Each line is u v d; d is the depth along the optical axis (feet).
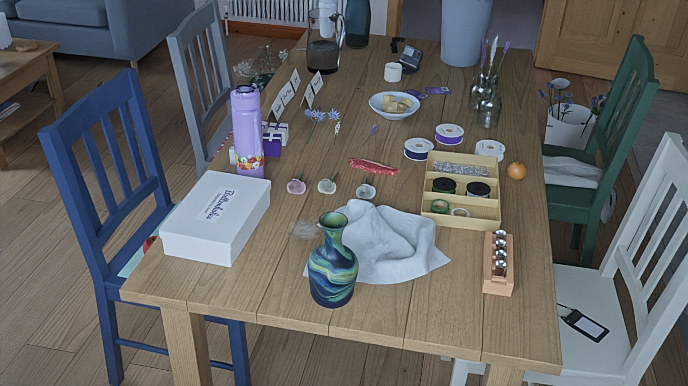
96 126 11.339
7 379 6.797
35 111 10.821
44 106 10.978
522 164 5.603
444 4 7.450
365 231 4.884
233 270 4.615
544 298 4.452
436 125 6.492
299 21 14.453
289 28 14.860
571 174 7.496
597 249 8.824
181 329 4.820
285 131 6.019
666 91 13.086
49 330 7.375
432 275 4.621
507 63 7.845
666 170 5.279
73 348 7.164
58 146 5.182
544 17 13.620
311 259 4.182
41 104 11.036
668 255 4.997
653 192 5.531
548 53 13.660
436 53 8.056
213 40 8.092
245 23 15.026
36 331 7.359
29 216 9.140
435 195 5.341
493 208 5.306
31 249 8.546
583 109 10.004
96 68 13.368
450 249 4.869
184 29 7.110
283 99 6.754
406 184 5.590
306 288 4.478
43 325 7.437
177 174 10.127
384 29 14.451
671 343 7.435
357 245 4.833
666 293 4.718
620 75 7.381
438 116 6.655
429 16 16.506
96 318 7.545
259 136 5.262
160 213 6.776
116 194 9.637
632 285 5.501
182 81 7.095
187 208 4.837
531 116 6.702
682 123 11.948
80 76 13.028
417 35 15.373
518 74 7.581
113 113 11.754
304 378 6.893
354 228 4.889
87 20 12.288
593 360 5.260
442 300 4.412
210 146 7.940
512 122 6.583
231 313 4.318
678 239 4.893
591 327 5.547
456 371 5.383
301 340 7.336
